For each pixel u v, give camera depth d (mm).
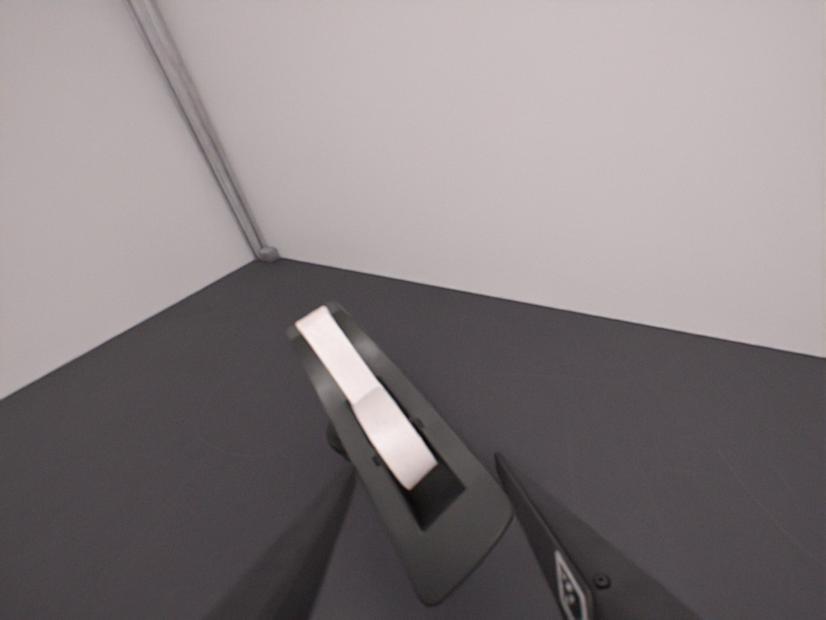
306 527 94
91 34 379
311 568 85
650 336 356
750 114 232
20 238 360
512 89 290
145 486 265
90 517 248
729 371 306
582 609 65
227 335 436
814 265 269
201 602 198
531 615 179
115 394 360
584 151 294
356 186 443
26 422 337
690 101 242
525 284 415
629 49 240
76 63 373
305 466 266
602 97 264
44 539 237
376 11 301
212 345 420
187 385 361
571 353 345
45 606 203
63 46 361
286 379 354
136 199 451
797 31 201
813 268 270
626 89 254
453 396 312
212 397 342
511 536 211
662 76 241
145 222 466
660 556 195
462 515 119
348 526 225
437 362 353
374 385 167
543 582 190
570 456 252
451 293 471
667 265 322
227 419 315
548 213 344
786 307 297
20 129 345
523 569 196
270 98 418
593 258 352
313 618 186
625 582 63
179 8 397
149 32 408
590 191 312
